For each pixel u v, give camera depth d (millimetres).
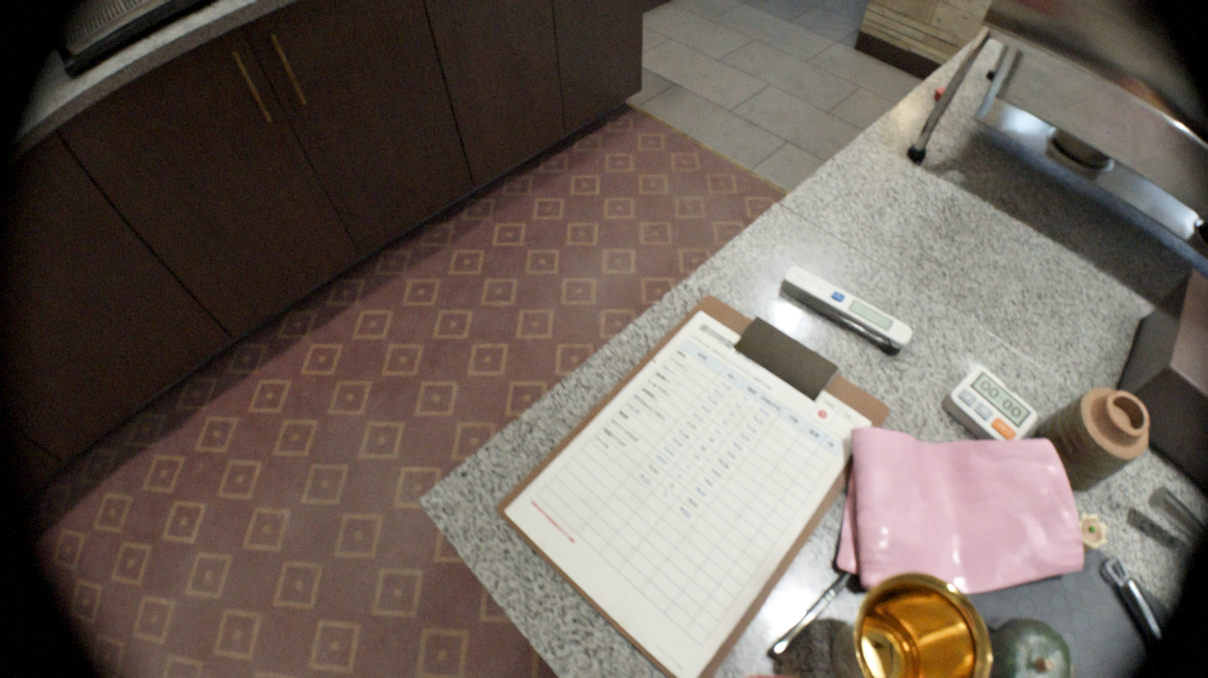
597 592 444
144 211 1159
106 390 1309
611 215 1928
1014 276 638
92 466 1389
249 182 1317
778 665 411
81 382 1241
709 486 495
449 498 497
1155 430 487
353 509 1333
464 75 1598
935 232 682
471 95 1659
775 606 438
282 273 1539
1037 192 729
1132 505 466
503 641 1158
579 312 1680
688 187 2006
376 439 1445
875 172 752
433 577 1239
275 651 1135
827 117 2253
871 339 589
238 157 1260
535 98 1851
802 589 445
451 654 1142
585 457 514
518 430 535
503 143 1868
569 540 470
